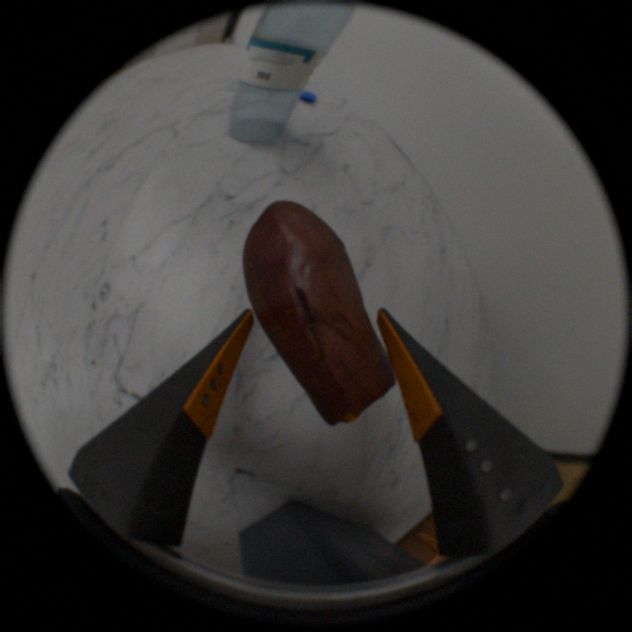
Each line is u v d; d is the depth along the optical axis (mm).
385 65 112
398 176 223
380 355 105
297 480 130
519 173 114
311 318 90
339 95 212
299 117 166
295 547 67
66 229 56
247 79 64
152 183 100
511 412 328
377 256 183
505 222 185
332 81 192
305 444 138
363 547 79
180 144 108
